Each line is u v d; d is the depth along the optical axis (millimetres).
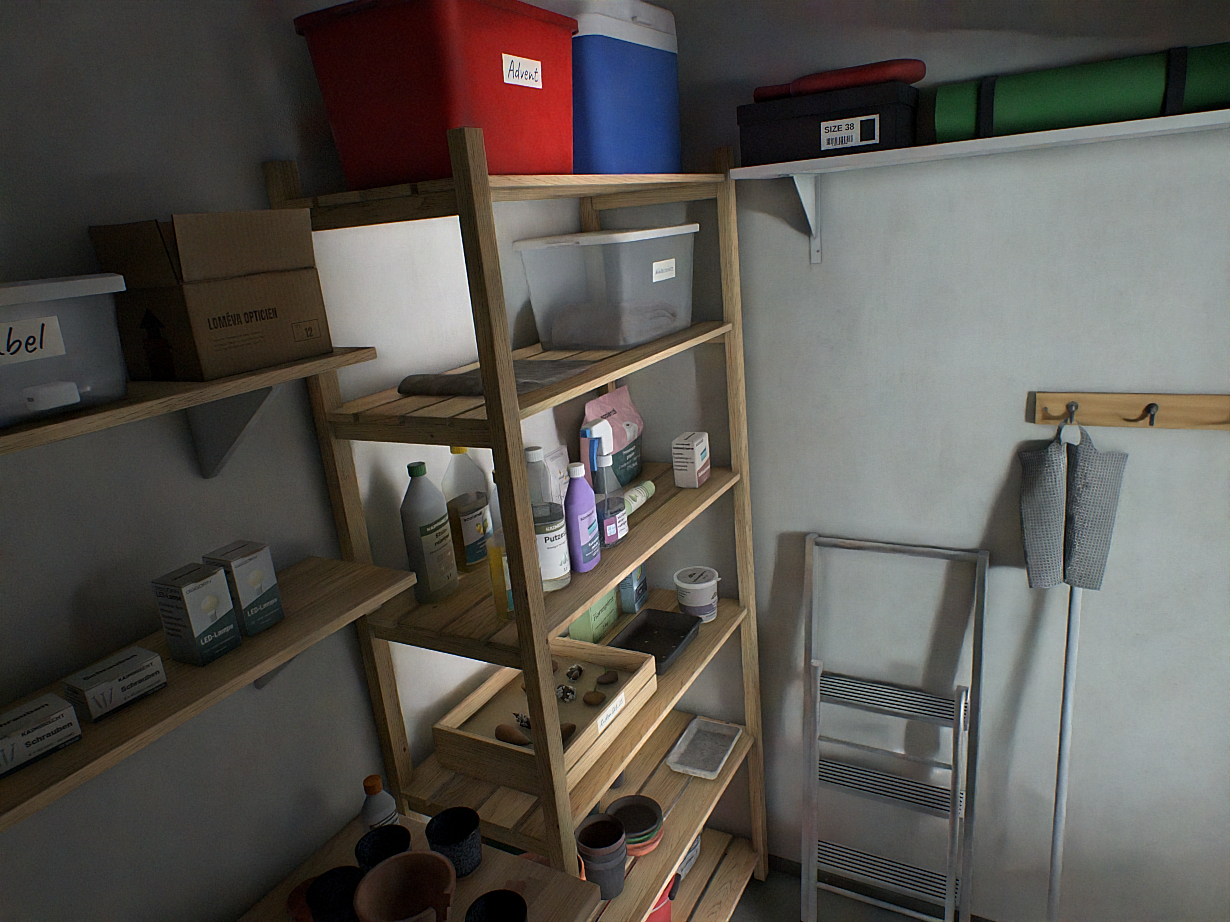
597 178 1414
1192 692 1799
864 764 2248
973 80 1658
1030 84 1516
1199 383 1626
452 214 1159
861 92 1553
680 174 1697
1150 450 1701
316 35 1241
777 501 2141
